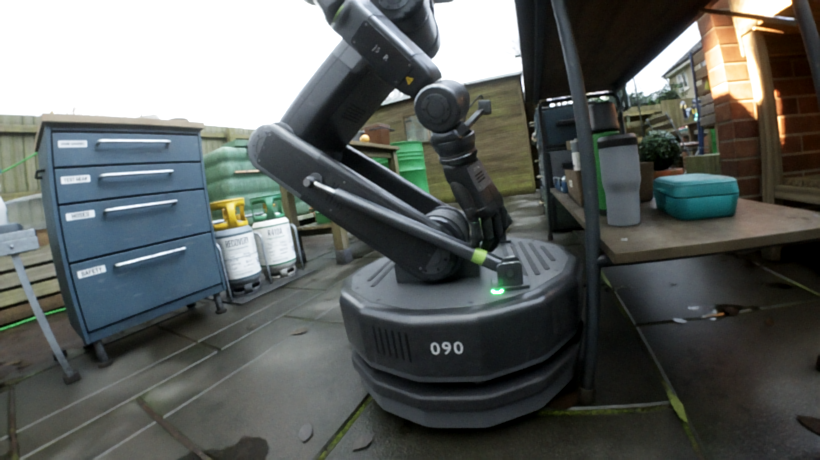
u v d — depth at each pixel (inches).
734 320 19.95
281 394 23.65
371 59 15.42
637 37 31.36
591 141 16.76
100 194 28.65
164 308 35.90
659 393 15.94
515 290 17.30
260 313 44.97
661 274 34.79
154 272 35.11
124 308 30.07
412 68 14.92
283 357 30.53
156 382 24.41
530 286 17.45
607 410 16.42
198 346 33.50
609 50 36.34
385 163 122.94
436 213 22.77
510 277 17.55
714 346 18.03
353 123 27.15
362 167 30.88
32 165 64.35
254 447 16.96
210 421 19.37
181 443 16.42
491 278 20.16
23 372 22.07
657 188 21.97
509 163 194.39
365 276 25.25
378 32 14.48
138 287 32.48
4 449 11.09
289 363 29.19
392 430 18.69
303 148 21.08
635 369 19.26
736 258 31.89
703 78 47.00
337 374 26.68
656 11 24.23
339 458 16.24
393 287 21.44
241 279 53.46
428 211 29.96
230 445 16.92
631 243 15.60
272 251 62.95
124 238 31.45
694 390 14.82
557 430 15.92
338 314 42.07
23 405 16.42
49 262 49.51
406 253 20.25
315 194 21.22
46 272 47.96
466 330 15.37
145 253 34.17
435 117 15.60
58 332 36.24
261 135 21.69
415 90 15.50
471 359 15.52
